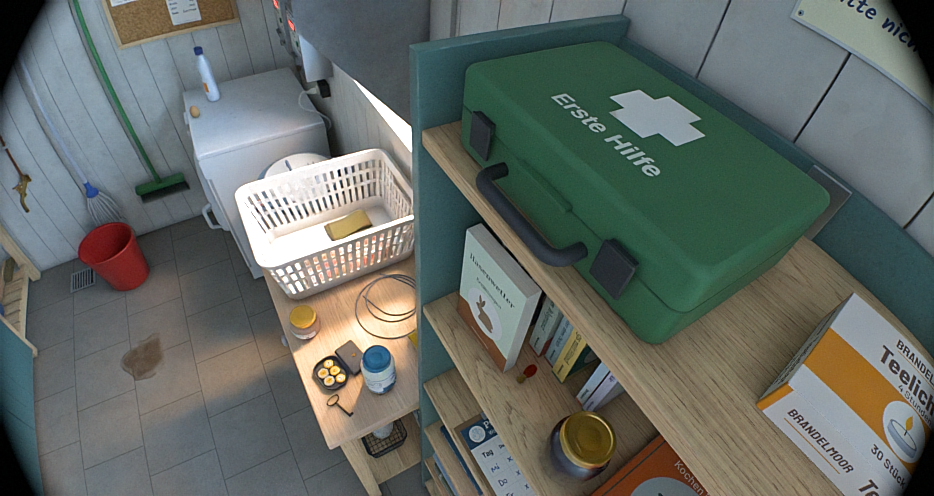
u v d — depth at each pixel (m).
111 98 1.865
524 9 0.611
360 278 1.305
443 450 1.096
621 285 0.268
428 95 0.400
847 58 0.301
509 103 0.320
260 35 2.062
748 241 0.243
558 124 0.304
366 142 1.609
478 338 0.633
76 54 1.642
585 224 0.292
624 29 0.469
